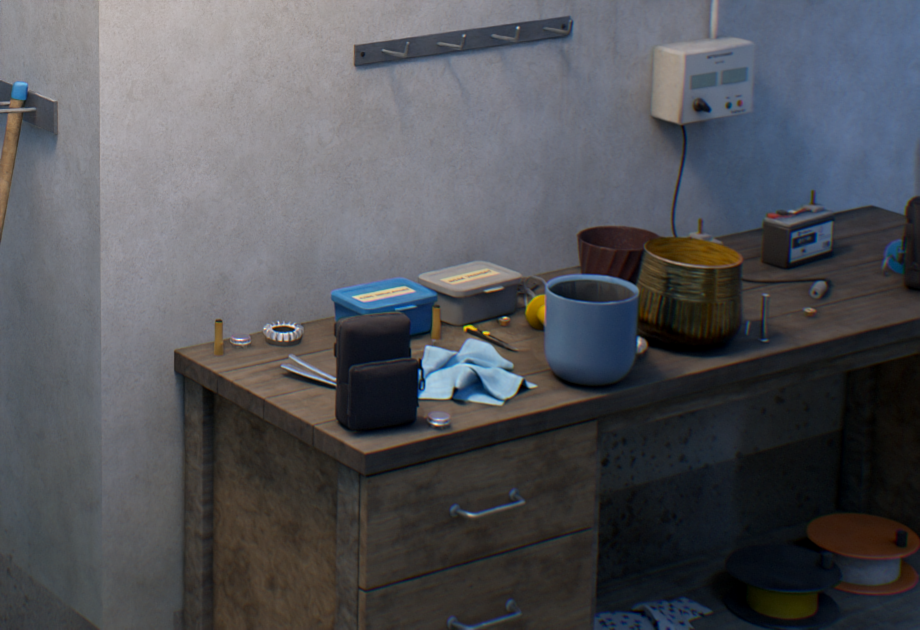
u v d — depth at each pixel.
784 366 4.251
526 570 4.006
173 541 4.322
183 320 4.252
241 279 4.305
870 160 5.148
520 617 4.017
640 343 4.209
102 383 4.182
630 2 4.698
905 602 4.792
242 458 4.151
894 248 4.683
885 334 4.381
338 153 4.375
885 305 4.491
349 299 4.290
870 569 4.850
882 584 4.859
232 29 4.204
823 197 5.088
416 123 4.461
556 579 4.047
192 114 4.188
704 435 5.015
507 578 3.986
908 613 4.743
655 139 4.796
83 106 4.134
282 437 4.033
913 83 5.180
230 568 4.224
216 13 4.180
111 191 4.125
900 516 5.134
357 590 3.844
